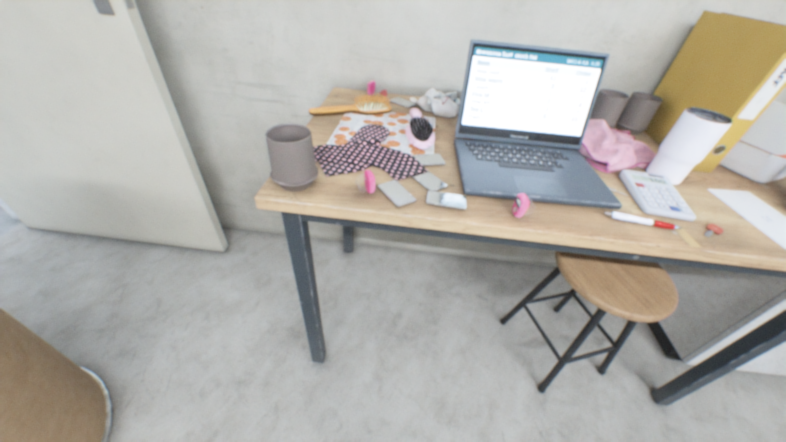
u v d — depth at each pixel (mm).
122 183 1192
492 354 1146
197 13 934
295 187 571
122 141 1065
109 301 1186
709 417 1031
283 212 624
